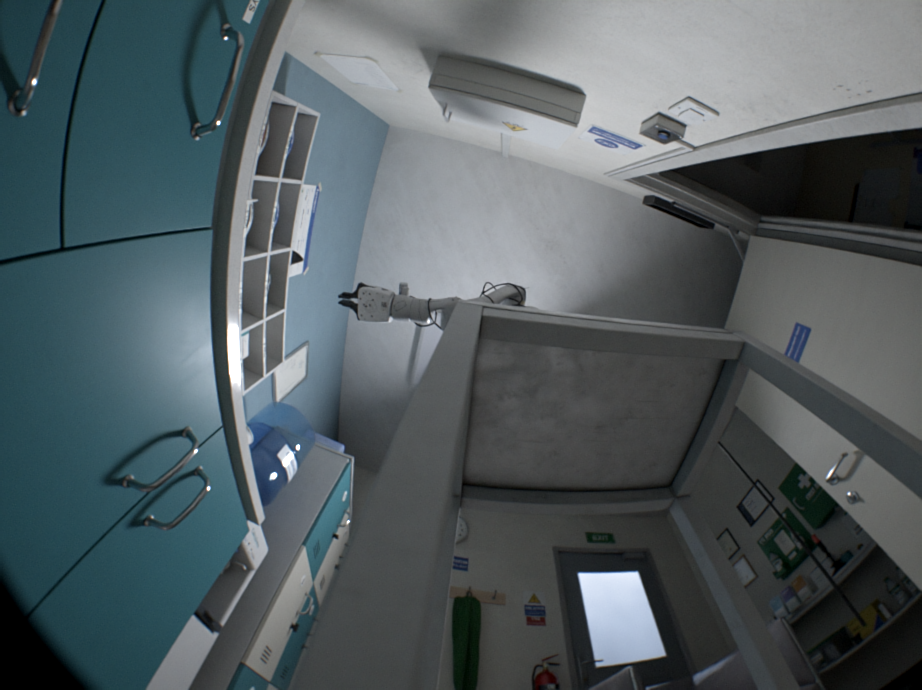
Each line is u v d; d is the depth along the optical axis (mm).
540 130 856
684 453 475
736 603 235
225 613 384
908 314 574
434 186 1919
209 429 368
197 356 338
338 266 1739
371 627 58
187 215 281
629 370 435
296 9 310
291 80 849
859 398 712
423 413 179
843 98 281
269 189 800
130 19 112
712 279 2053
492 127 971
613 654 1186
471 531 2107
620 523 2458
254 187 797
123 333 205
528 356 429
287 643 571
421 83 942
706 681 488
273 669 432
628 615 1502
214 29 213
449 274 2035
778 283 1288
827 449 782
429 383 213
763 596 1154
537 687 898
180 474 290
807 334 1050
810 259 1095
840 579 652
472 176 1909
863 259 802
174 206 257
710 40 343
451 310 847
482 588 1621
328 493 1069
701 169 1854
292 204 932
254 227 823
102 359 175
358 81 1017
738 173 1853
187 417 317
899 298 620
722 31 311
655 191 1520
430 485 126
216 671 242
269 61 314
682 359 434
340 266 1767
